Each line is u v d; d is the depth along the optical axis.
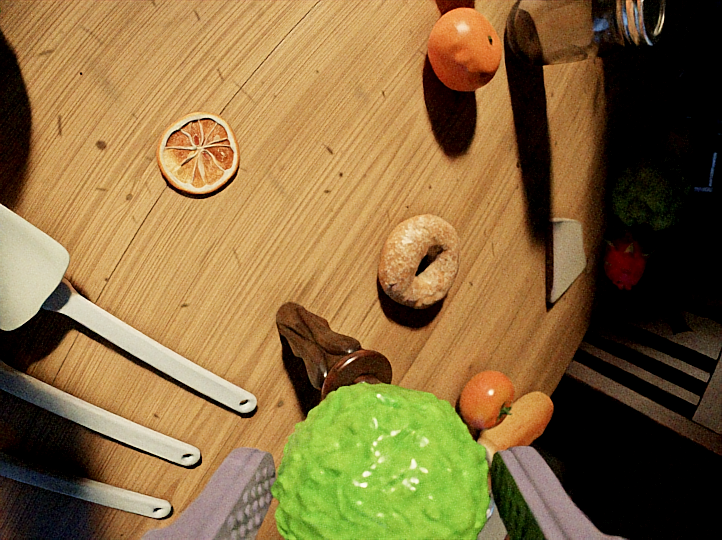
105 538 0.218
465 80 0.245
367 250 0.284
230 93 0.193
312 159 0.236
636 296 0.649
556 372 0.619
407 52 0.251
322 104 0.228
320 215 0.252
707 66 0.758
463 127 0.305
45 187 0.153
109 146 0.166
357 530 0.058
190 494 0.252
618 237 0.563
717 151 0.677
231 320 0.236
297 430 0.088
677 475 1.510
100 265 0.179
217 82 0.187
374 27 0.230
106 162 0.167
